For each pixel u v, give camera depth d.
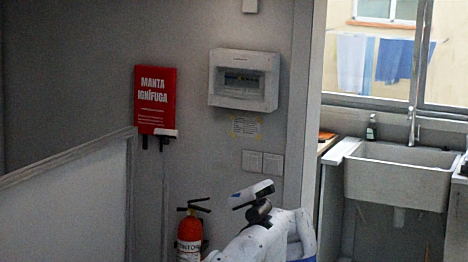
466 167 4.229
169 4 3.257
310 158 3.264
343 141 4.823
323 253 4.700
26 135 3.647
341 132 4.978
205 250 3.419
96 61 3.436
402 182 4.386
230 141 3.276
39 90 3.573
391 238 4.993
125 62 3.385
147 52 3.337
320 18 3.143
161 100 3.311
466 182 4.155
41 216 2.628
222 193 3.336
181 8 3.241
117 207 3.101
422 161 4.728
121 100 3.428
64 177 2.727
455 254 4.293
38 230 2.622
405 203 4.409
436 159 4.696
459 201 4.230
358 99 4.949
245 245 2.213
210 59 3.133
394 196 4.422
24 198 2.528
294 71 3.109
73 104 3.521
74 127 3.543
